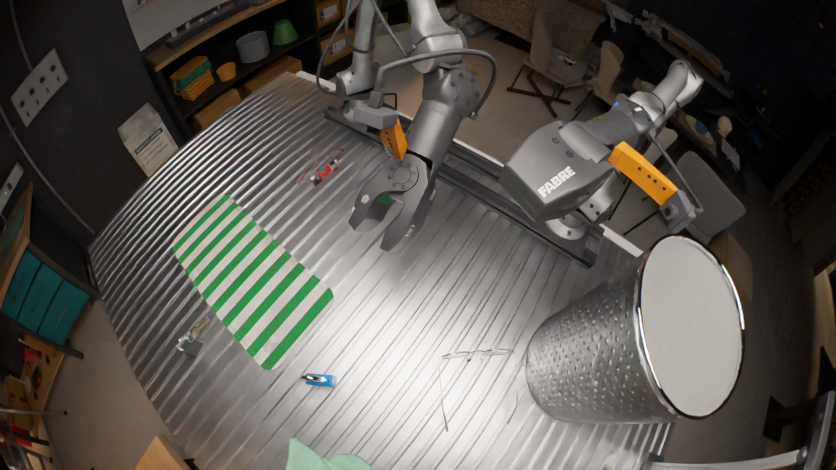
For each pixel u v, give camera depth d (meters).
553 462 0.382
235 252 0.560
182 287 0.507
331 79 2.463
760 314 1.398
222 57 1.737
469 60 2.800
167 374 0.401
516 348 0.503
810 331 1.153
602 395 0.272
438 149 0.398
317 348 0.481
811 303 1.376
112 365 0.990
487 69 2.724
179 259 0.535
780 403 0.841
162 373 0.399
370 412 0.430
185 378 0.416
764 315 1.388
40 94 0.496
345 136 0.764
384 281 0.560
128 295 0.468
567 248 0.582
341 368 0.467
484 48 3.011
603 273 0.600
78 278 0.885
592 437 0.404
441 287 0.561
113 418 0.804
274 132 0.768
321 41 2.202
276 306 0.511
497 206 0.641
